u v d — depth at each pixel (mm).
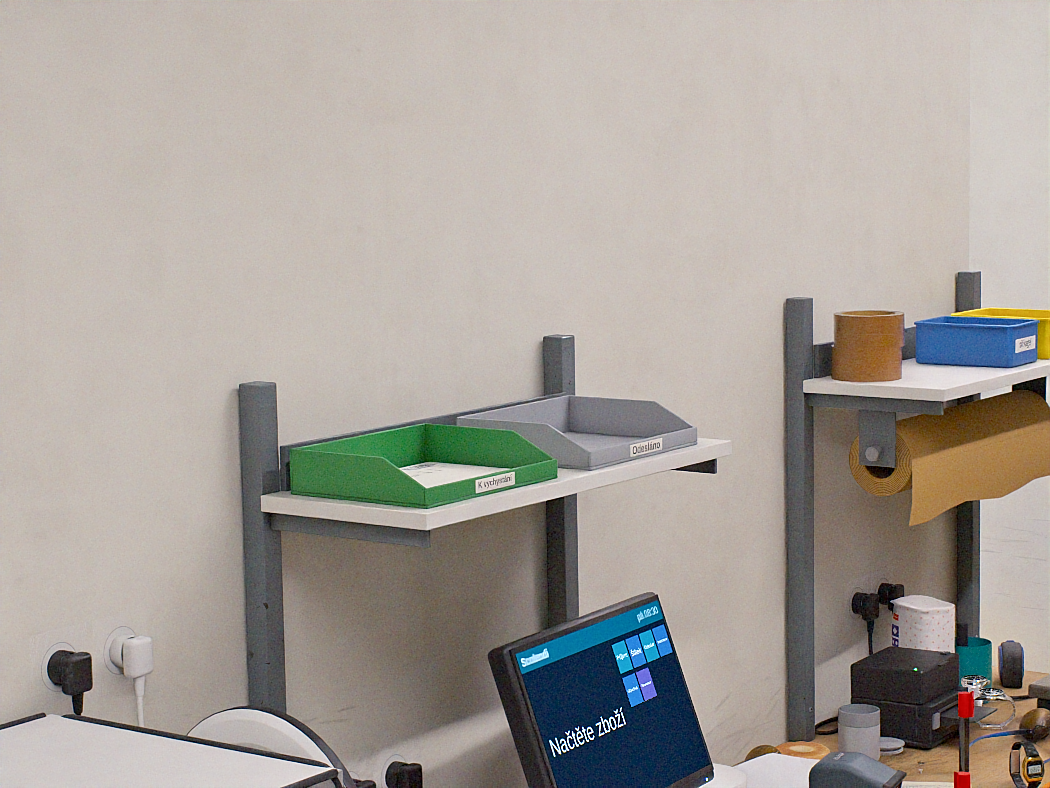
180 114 2554
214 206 2603
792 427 3604
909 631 3781
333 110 2751
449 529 2969
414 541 2532
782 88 3557
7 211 2368
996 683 3997
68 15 2418
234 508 2655
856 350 3545
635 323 3277
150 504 2550
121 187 2490
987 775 3465
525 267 3066
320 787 2225
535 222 3078
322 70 2732
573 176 3140
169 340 2559
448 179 2929
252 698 2678
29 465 2410
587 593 3220
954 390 3472
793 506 3618
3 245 2367
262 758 2252
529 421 2981
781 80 3553
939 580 4066
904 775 2864
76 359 2453
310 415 2748
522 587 3100
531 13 3046
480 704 3041
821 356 3606
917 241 3932
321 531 2607
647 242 3289
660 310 3325
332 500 2591
